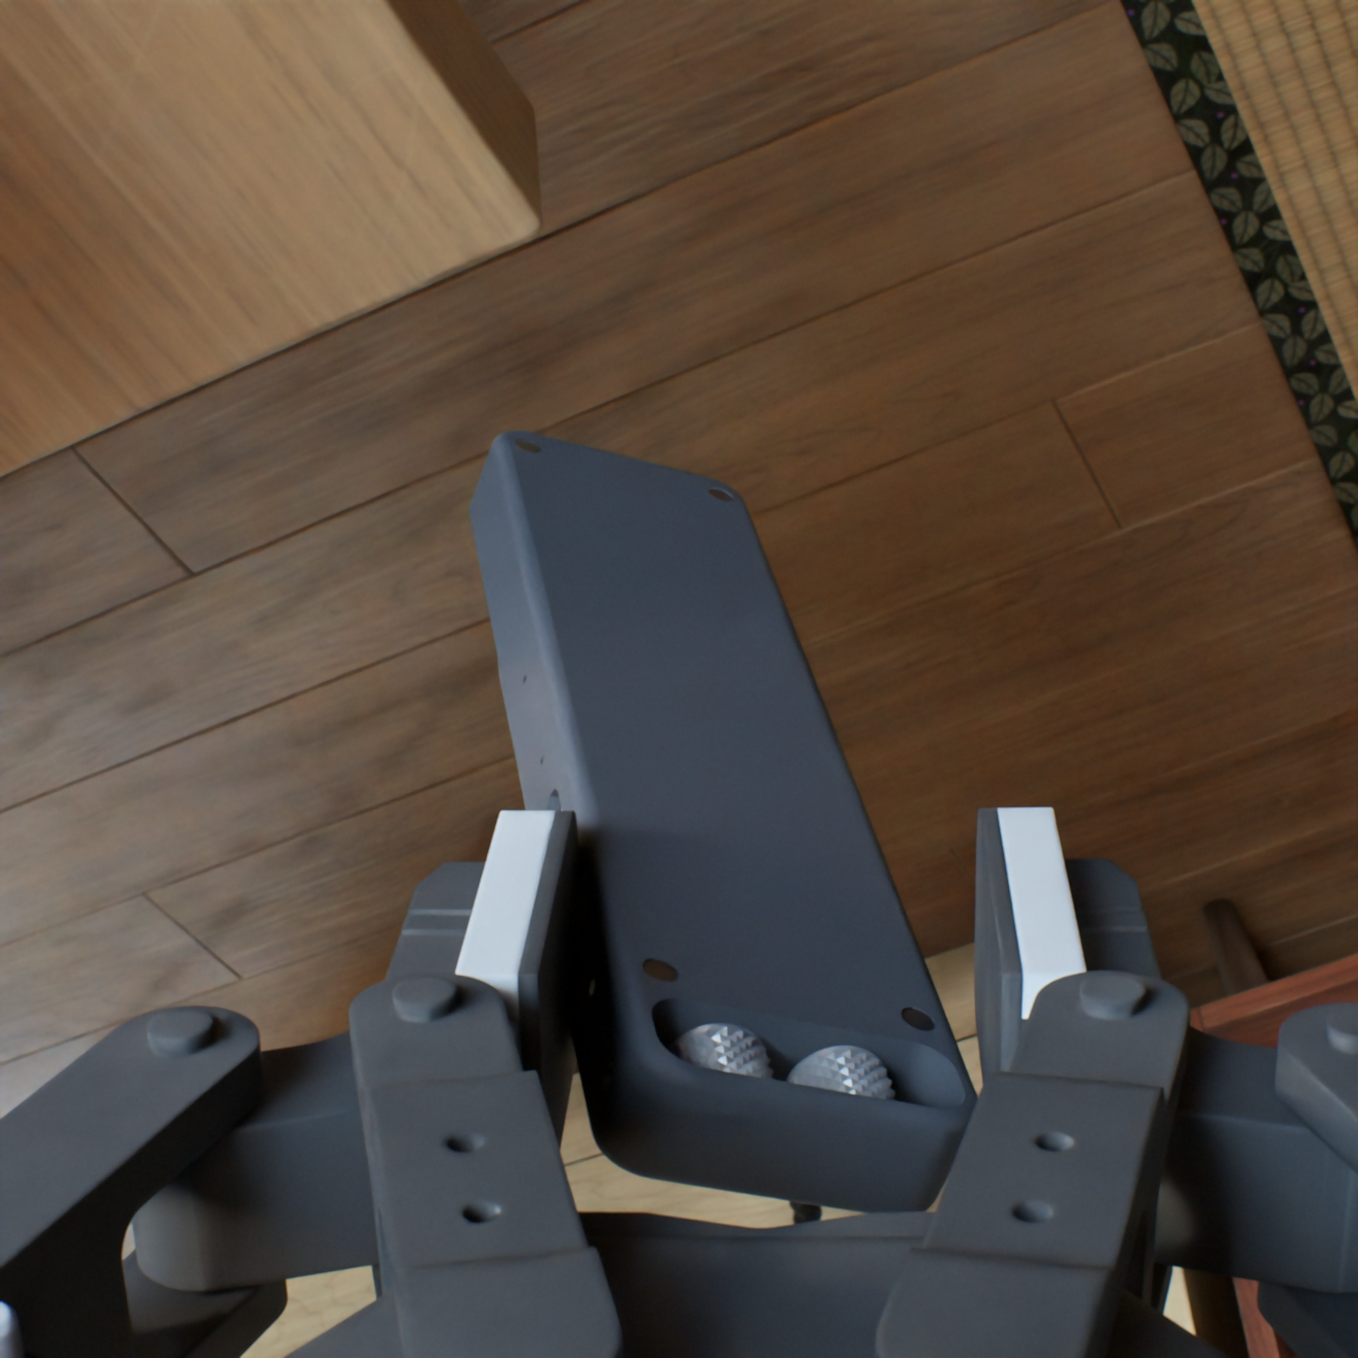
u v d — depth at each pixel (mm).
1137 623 1588
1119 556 1540
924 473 1473
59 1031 1832
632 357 1387
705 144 1282
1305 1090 191
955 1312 150
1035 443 1462
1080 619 1581
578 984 239
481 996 206
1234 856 1788
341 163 372
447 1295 153
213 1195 198
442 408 1404
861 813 269
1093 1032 197
